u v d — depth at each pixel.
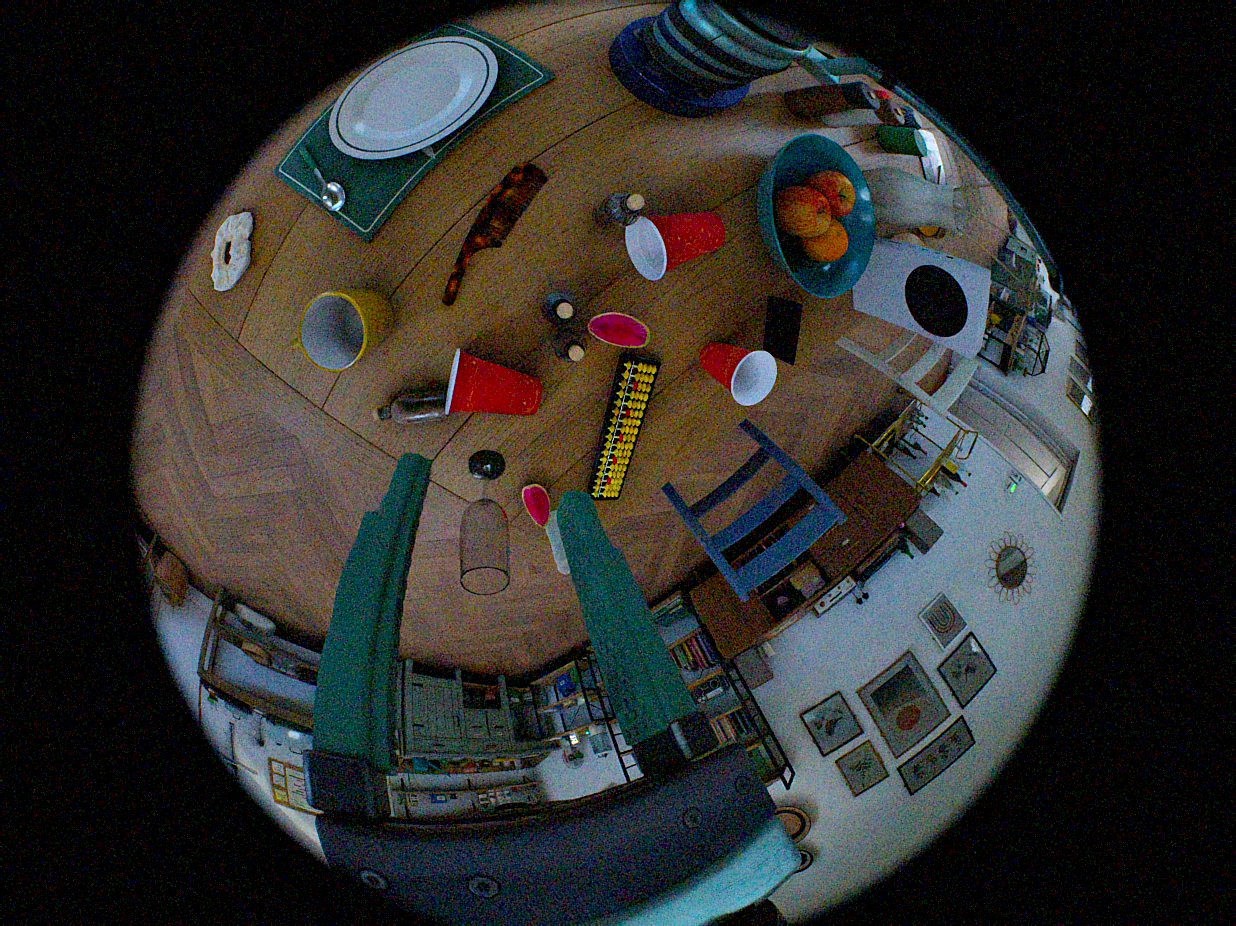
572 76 0.150
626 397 0.449
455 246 0.255
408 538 0.067
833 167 0.236
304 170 0.103
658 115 0.206
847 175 0.236
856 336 1.475
